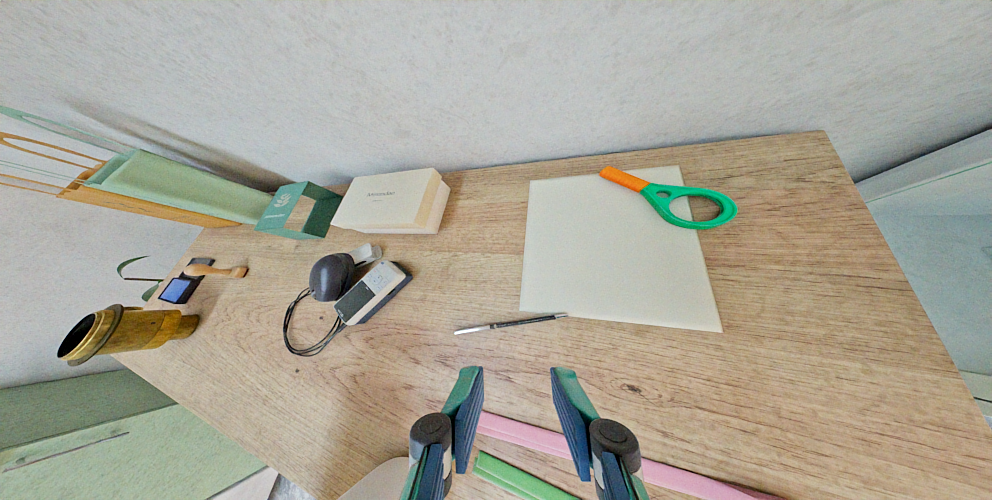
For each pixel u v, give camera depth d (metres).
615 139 0.284
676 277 0.212
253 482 0.993
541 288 0.250
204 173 0.397
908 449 0.136
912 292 0.161
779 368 0.167
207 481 0.860
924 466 0.132
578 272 0.244
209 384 0.359
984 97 0.190
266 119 0.319
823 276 0.180
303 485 0.244
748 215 0.215
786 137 0.233
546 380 0.212
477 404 0.103
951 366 0.143
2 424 0.619
